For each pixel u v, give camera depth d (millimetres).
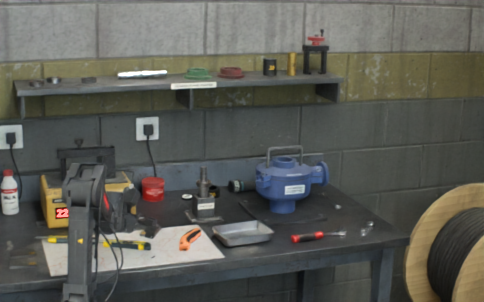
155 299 2937
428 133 3175
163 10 2643
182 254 2222
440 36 3066
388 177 3161
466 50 3130
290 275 3123
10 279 2011
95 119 2663
